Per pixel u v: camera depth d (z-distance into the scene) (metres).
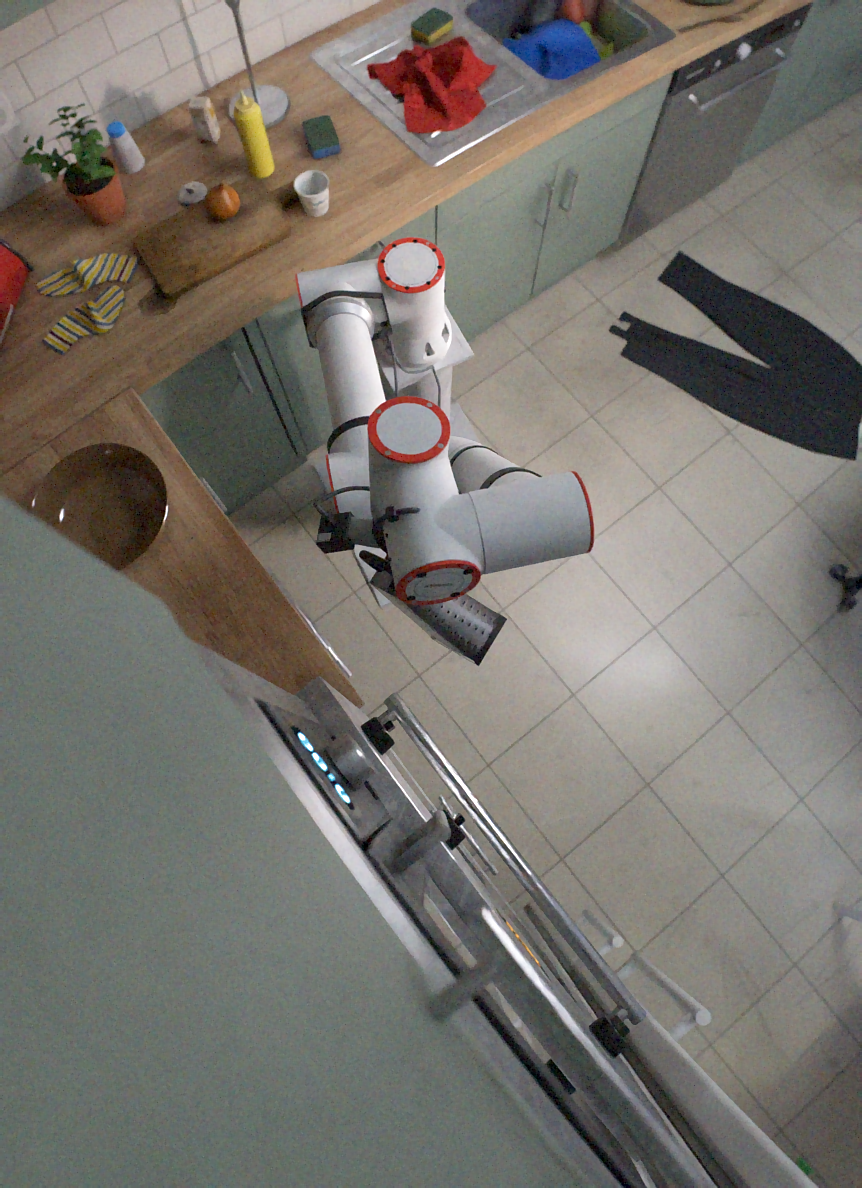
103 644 0.223
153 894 0.137
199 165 1.522
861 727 2.063
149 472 1.265
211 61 1.537
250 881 0.196
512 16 1.783
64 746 0.147
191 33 1.448
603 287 2.494
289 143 1.537
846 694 2.092
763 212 2.598
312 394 1.910
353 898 0.297
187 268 1.420
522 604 2.174
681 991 0.981
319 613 2.168
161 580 1.255
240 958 0.153
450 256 1.805
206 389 1.596
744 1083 1.793
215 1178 0.089
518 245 1.979
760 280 2.507
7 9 0.910
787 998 1.855
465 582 0.644
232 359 1.508
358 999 0.206
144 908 0.130
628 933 1.912
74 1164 0.069
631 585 2.189
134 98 1.491
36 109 1.363
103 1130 0.078
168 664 0.286
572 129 1.680
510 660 2.126
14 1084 0.071
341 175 1.508
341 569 2.206
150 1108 0.089
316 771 0.447
